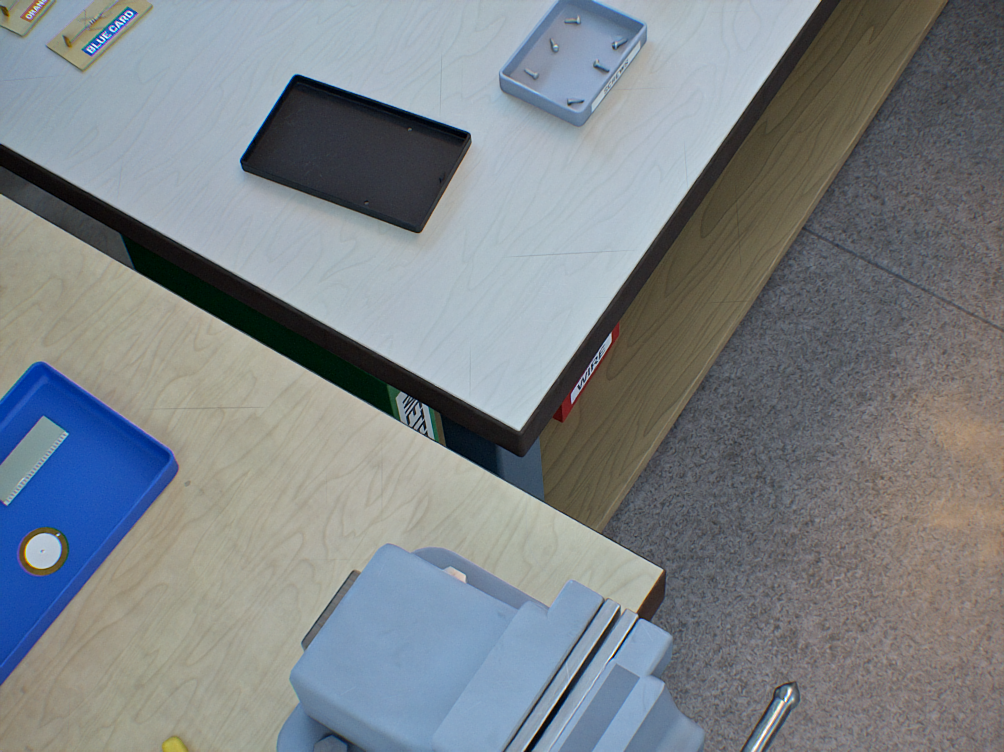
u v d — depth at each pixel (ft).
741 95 3.469
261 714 2.953
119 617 3.043
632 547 6.248
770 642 6.064
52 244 3.394
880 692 5.961
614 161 3.413
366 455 3.160
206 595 3.054
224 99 3.526
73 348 3.287
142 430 3.145
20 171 3.554
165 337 3.288
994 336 6.549
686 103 3.466
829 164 6.059
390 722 2.681
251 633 3.019
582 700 2.598
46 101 3.551
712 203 6.009
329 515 3.111
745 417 6.452
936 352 6.531
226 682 2.981
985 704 5.918
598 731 2.575
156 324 3.301
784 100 6.187
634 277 3.314
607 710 2.589
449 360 3.237
